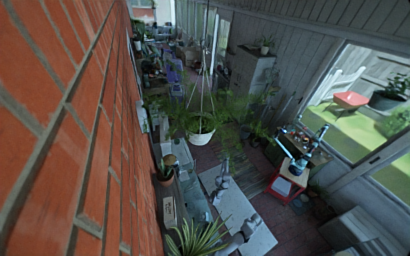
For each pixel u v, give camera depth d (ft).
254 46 10.060
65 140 0.507
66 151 0.500
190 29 23.729
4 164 0.300
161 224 3.047
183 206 3.331
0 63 0.337
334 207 7.832
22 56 0.404
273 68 9.997
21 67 0.393
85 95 0.744
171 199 2.848
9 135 0.322
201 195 5.504
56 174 0.433
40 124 0.412
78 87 0.686
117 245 0.753
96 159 0.712
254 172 9.549
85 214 0.531
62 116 0.525
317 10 6.823
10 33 0.381
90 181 0.612
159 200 3.387
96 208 0.616
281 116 10.188
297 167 6.806
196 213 5.045
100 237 0.626
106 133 0.939
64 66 0.602
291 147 8.245
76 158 0.549
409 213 5.669
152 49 19.264
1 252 0.261
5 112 0.324
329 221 7.252
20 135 0.347
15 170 0.319
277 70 9.242
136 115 3.087
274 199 8.391
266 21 9.753
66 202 0.451
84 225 0.534
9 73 0.355
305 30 7.654
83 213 0.524
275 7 8.724
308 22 7.232
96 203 0.624
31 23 0.469
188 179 5.932
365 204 6.813
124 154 1.335
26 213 0.325
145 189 2.107
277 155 9.363
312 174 8.343
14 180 0.312
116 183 0.930
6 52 0.358
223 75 13.765
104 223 0.680
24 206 0.324
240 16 11.974
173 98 12.789
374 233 6.013
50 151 0.429
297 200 8.313
